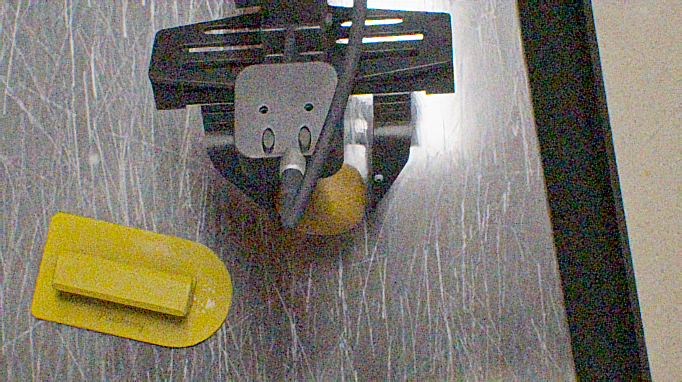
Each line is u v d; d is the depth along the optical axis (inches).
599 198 45.21
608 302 46.47
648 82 39.89
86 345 37.90
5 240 38.00
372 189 32.86
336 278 37.95
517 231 37.98
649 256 39.72
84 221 37.81
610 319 46.59
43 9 38.21
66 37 38.19
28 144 38.09
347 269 37.96
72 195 38.04
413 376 37.86
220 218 38.01
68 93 38.13
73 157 38.08
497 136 38.07
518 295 37.92
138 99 38.13
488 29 38.17
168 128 38.10
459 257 37.96
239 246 37.98
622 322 44.55
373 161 31.85
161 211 38.02
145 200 38.03
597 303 48.61
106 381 37.87
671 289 39.69
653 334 39.65
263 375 37.86
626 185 39.79
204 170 38.06
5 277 37.97
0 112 38.12
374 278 37.95
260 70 27.75
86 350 37.90
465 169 38.04
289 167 26.71
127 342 37.90
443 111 38.10
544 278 37.94
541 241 37.97
